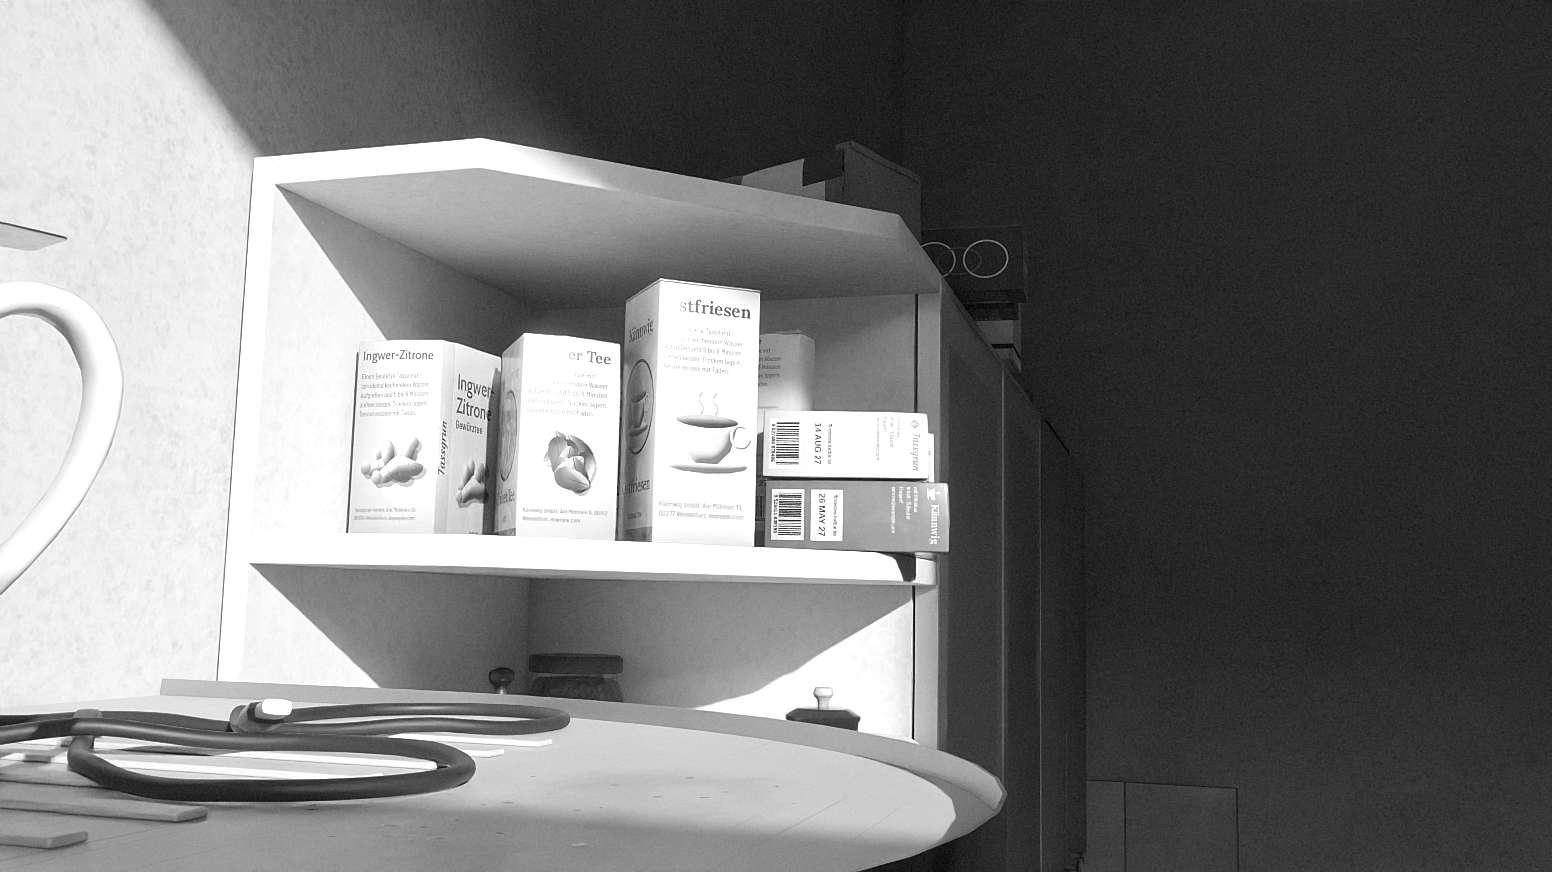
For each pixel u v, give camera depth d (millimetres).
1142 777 2552
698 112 1630
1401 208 2543
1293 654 2503
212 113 807
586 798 394
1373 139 2573
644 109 1464
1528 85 2506
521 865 292
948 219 2793
